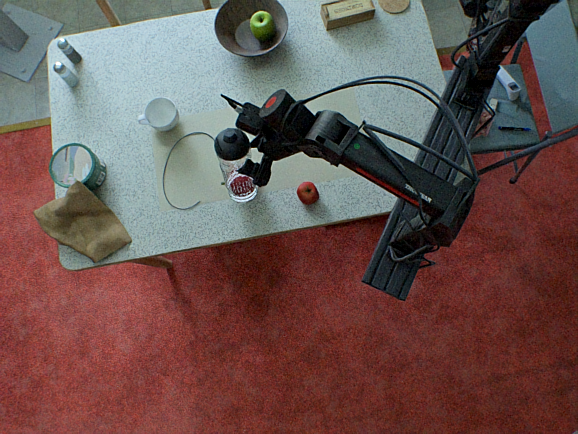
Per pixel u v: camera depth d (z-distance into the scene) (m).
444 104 0.649
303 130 0.685
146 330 1.786
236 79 1.210
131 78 1.215
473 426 1.694
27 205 1.905
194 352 1.766
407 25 1.241
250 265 1.838
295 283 1.820
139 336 1.781
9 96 2.018
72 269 1.104
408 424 1.699
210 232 1.119
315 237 1.861
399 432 1.693
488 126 1.458
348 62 1.218
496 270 1.822
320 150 0.654
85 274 1.838
